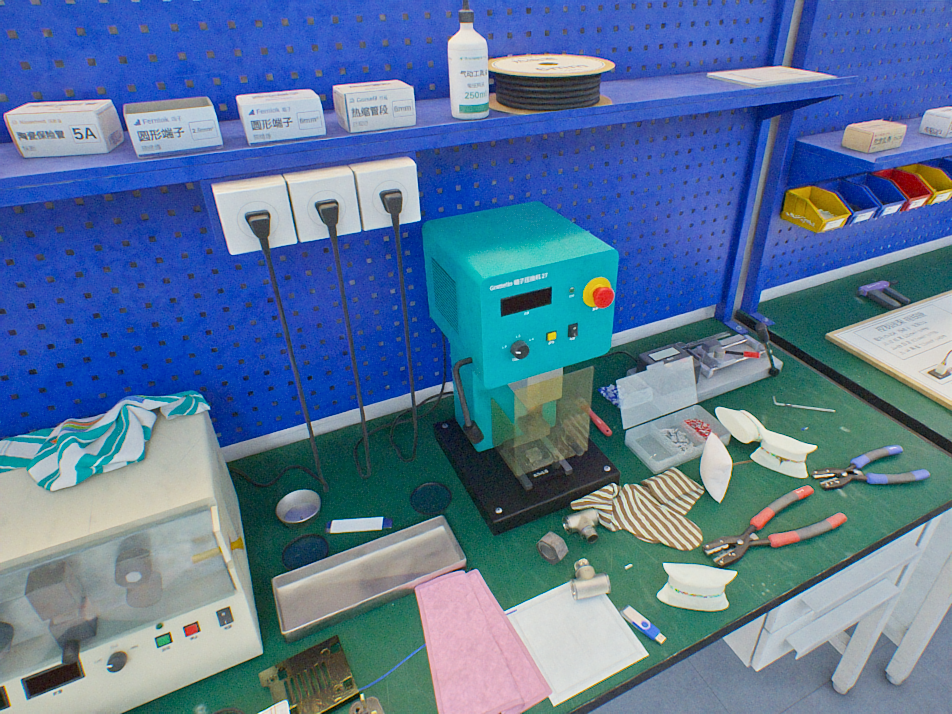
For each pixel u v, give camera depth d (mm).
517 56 1106
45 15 811
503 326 944
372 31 997
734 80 1212
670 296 1684
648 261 1520
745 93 1101
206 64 916
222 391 1173
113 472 878
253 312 1127
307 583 1027
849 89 1216
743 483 1218
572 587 1010
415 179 860
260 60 945
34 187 697
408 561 1063
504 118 915
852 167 1413
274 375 1206
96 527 794
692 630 954
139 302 1030
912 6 1520
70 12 821
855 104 1593
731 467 1145
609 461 1204
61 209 919
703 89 1157
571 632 952
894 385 1488
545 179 1276
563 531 1121
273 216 796
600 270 980
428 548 1087
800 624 1212
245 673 901
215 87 935
